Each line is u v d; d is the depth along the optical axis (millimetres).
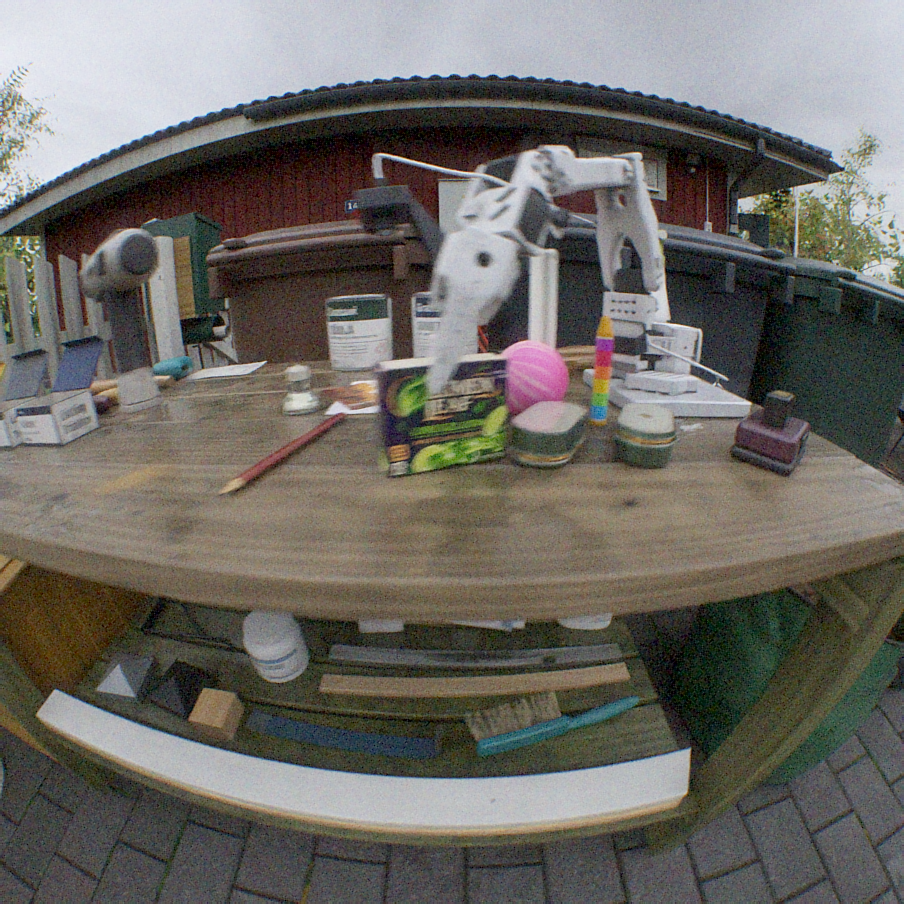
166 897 314
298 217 3195
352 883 428
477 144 2957
